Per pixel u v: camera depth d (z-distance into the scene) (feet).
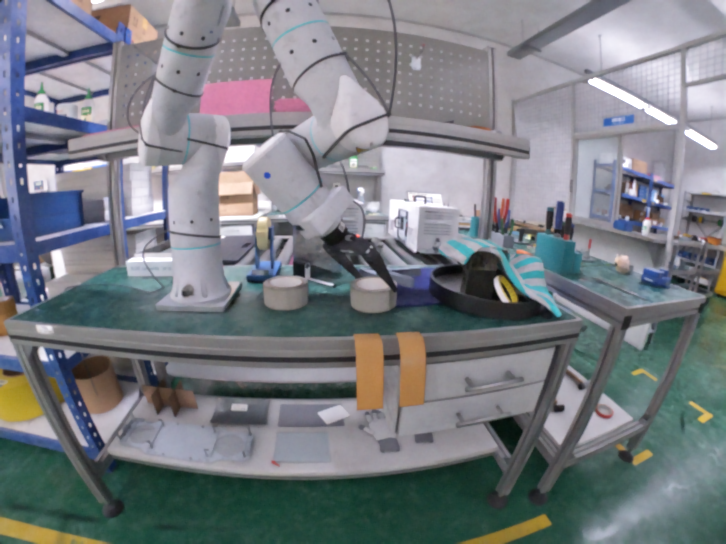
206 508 2.479
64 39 2.099
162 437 2.627
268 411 3.412
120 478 2.502
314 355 1.765
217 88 2.647
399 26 9.742
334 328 1.893
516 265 2.477
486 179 3.368
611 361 2.060
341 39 2.689
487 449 2.856
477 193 12.189
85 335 1.508
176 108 1.471
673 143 13.008
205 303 2.007
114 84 2.372
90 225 2.922
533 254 3.897
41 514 1.716
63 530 1.670
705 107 9.322
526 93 11.157
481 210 3.542
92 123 2.441
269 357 1.728
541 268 2.349
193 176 1.820
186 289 1.901
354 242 1.891
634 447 2.818
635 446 2.813
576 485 2.731
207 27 1.180
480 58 2.919
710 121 10.269
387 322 2.009
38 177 8.819
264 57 9.467
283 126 2.315
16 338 1.406
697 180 11.789
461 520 2.561
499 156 3.128
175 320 1.807
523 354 2.064
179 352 1.642
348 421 3.367
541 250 3.252
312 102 1.385
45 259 8.267
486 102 3.090
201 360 1.676
